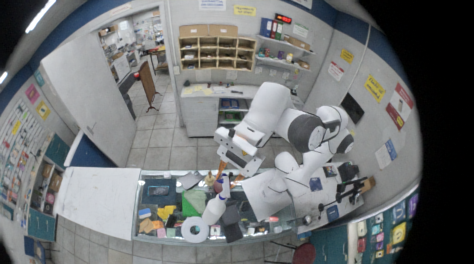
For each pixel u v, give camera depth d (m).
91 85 1.135
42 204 1.151
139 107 2.970
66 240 1.276
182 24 1.036
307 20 0.702
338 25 0.457
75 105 0.943
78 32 0.676
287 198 0.861
